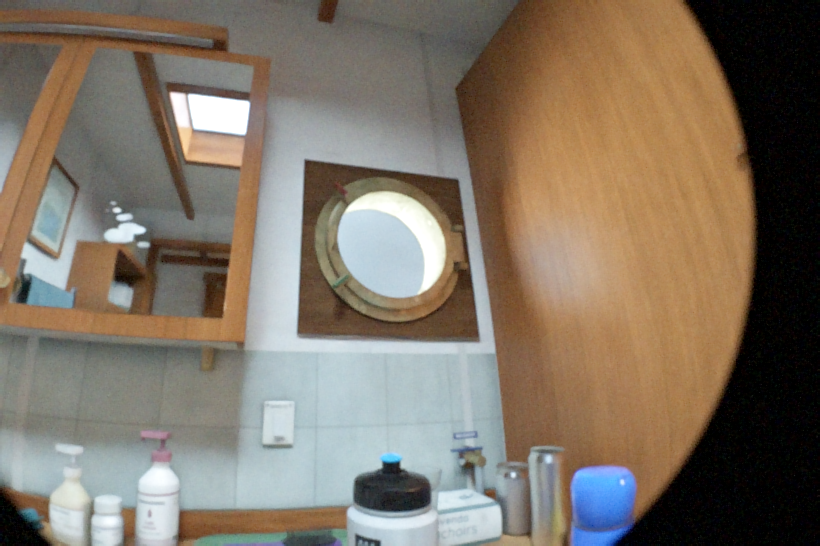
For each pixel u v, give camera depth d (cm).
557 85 71.9
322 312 78.2
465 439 75.8
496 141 91.9
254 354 73.0
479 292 90.0
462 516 57.2
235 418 67.9
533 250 76.1
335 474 68.0
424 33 122.4
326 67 105.9
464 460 73.0
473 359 83.0
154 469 54.8
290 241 83.7
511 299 81.4
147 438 63.1
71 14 69.6
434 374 79.7
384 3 112.2
